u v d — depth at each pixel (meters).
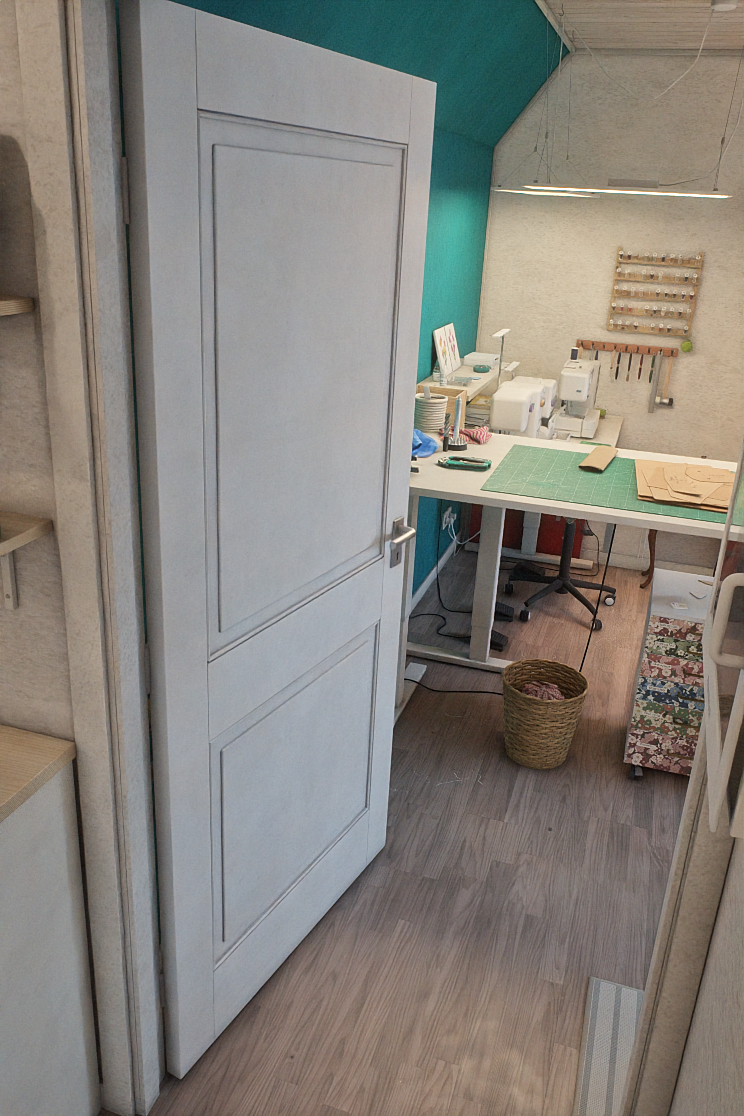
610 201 4.400
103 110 1.232
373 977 2.263
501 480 2.775
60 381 1.336
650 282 4.467
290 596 1.933
